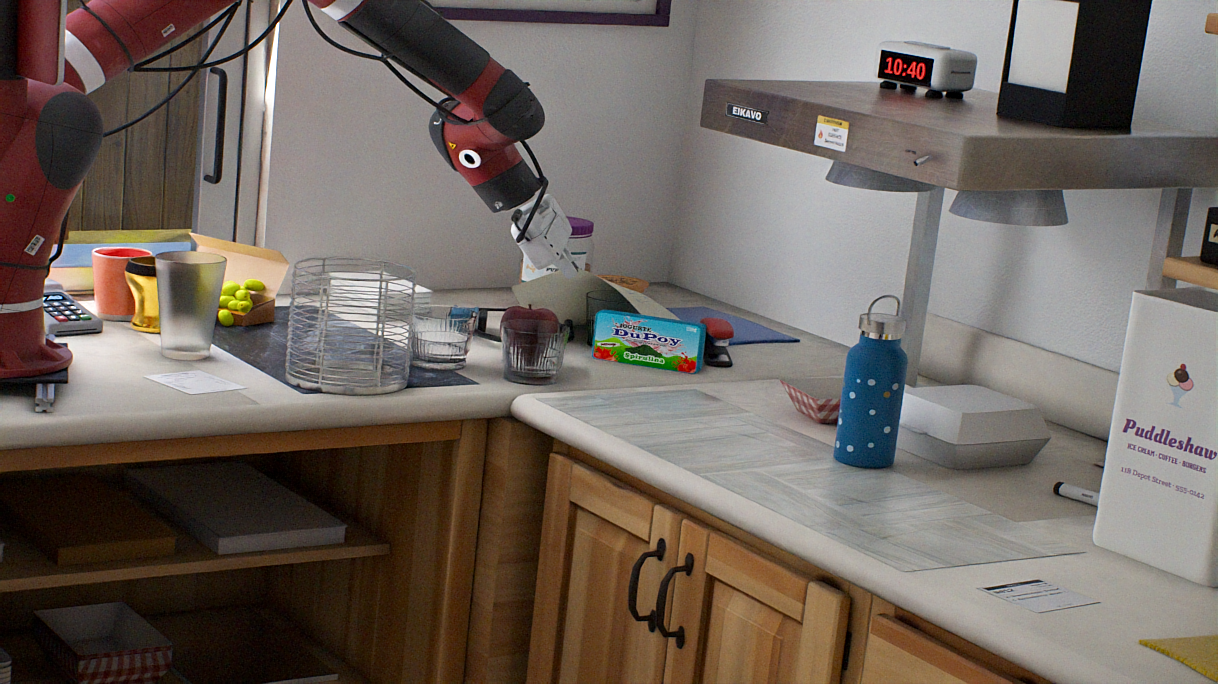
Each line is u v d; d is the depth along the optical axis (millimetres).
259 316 3297
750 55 3635
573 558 2947
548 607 2986
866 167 2694
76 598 3483
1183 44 2877
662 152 3790
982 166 2570
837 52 3451
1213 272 2595
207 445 2856
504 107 3101
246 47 3138
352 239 3556
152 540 3121
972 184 2570
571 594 2950
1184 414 2418
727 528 2677
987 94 3029
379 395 2944
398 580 3253
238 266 3368
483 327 3332
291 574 3555
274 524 3223
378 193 3556
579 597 2922
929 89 2938
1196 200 2871
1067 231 3062
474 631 3111
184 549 3171
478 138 3175
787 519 2537
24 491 3293
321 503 3430
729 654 2651
